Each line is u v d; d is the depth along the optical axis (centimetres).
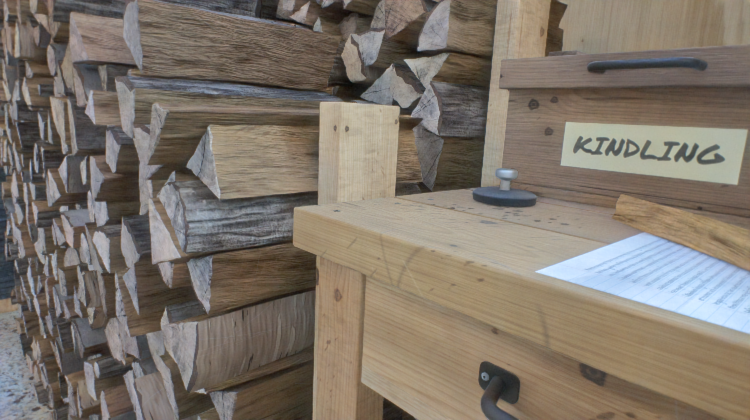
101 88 69.9
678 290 26.3
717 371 20.9
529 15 70.7
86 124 72.7
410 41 76.5
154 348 67.3
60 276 97.2
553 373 30.0
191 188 48.8
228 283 51.0
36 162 106.1
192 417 65.1
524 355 31.4
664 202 48.5
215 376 51.4
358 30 90.3
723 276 29.2
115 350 81.9
